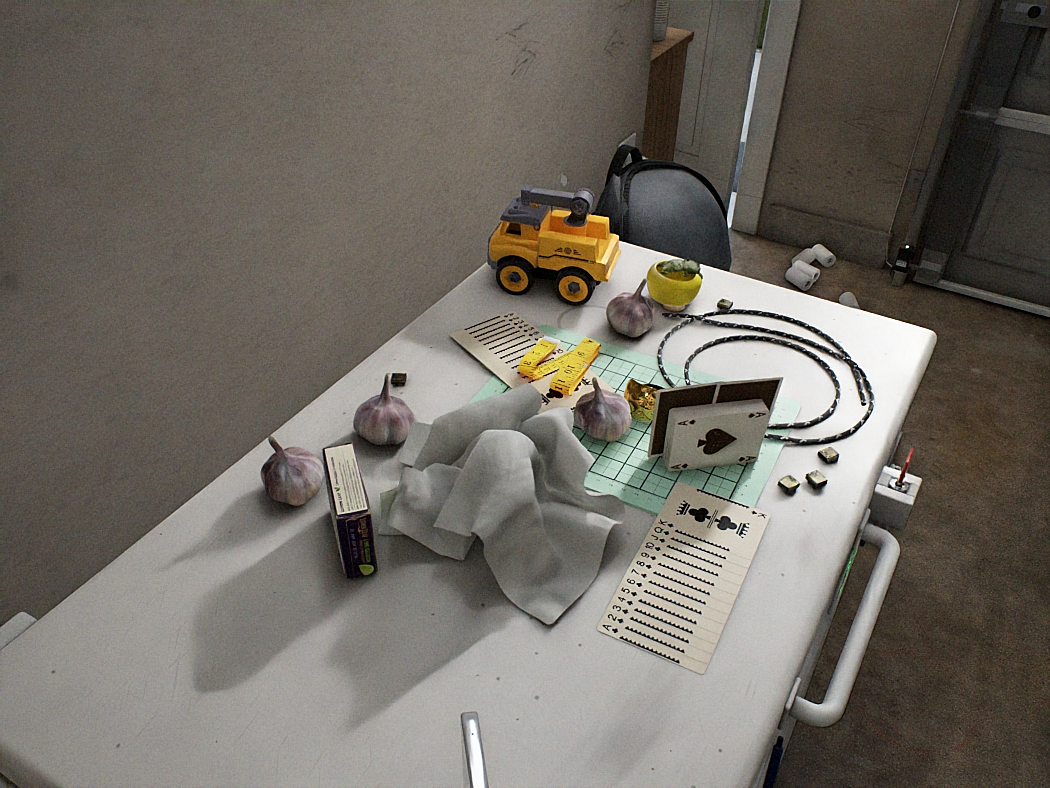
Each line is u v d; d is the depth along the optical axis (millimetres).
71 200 733
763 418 830
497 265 1111
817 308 1080
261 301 967
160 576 750
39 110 686
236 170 876
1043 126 2388
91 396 815
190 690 667
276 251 962
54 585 851
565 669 685
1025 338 2573
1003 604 1833
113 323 809
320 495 826
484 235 1339
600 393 861
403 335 1027
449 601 733
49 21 670
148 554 769
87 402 814
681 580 747
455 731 644
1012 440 2228
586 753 632
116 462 866
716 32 2677
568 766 624
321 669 682
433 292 1267
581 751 633
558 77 1376
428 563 764
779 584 751
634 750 634
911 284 2796
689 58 2768
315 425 902
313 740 637
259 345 988
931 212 2671
